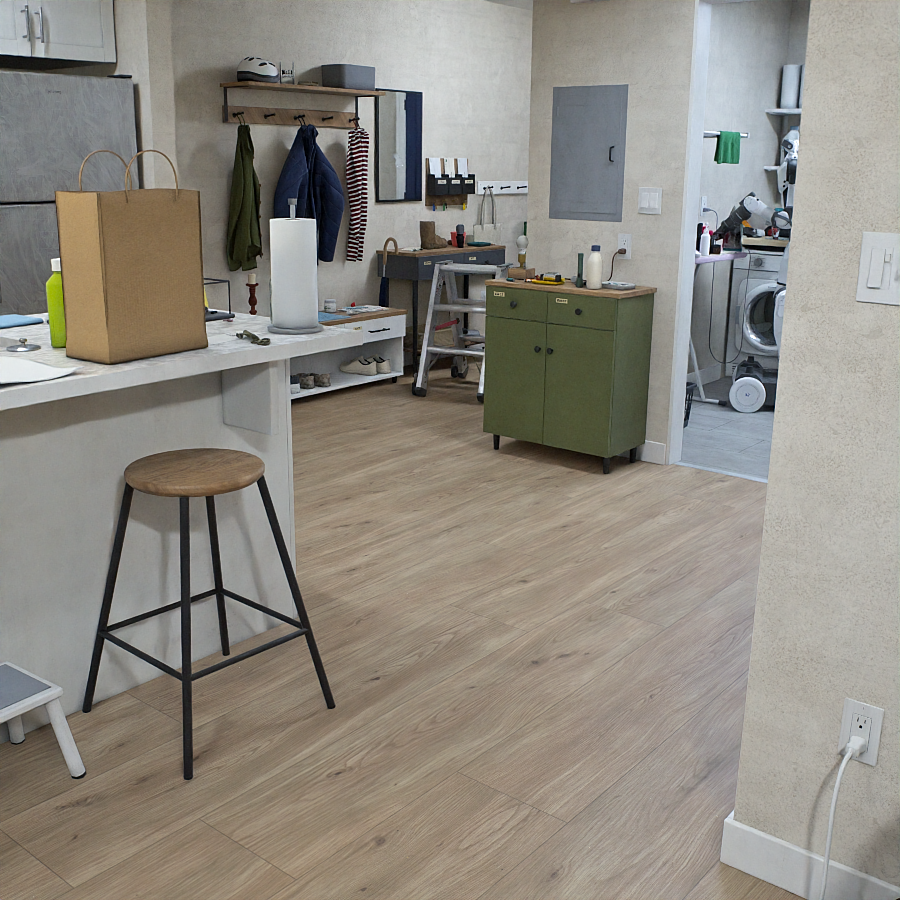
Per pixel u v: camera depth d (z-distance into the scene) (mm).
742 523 4095
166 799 2282
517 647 3028
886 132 1633
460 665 2916
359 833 2176
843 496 1797
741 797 2048
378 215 6723
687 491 4489
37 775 2361
